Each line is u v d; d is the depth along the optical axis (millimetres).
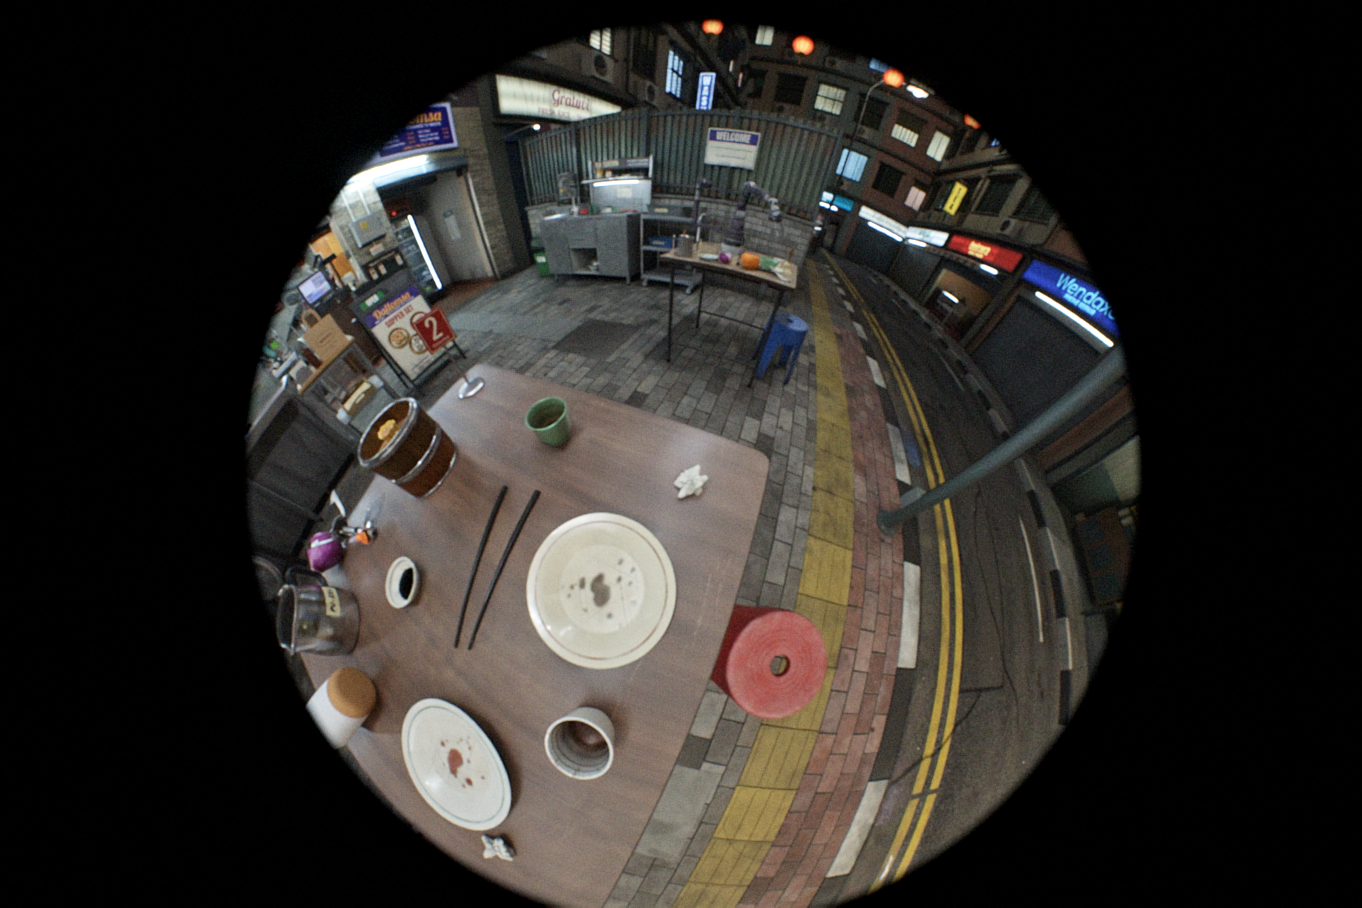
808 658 468
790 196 1539
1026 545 1211
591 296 2264
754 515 326
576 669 207
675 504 322
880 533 1154
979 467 612
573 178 1534
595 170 1549
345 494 797
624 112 993
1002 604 910
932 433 1734
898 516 1065
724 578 280
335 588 129
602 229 1858
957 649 789
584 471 332
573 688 195
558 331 1817
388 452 183
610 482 328
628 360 1644
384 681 121
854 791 461
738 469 361
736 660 459
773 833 380
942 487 801
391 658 143
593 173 1665
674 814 440
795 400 1614
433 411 359
